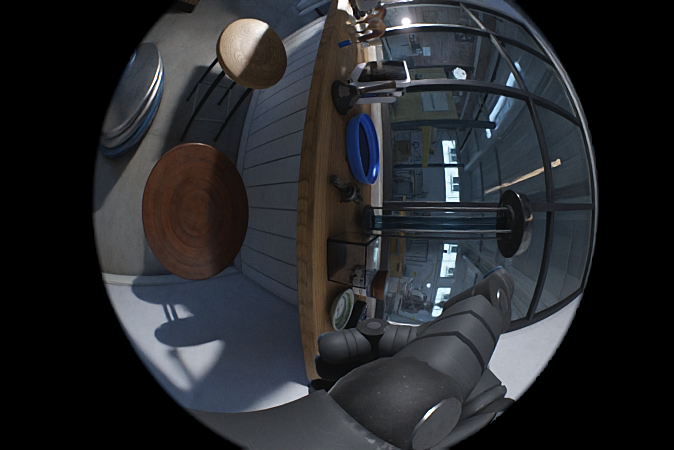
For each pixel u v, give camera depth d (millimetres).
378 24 305
